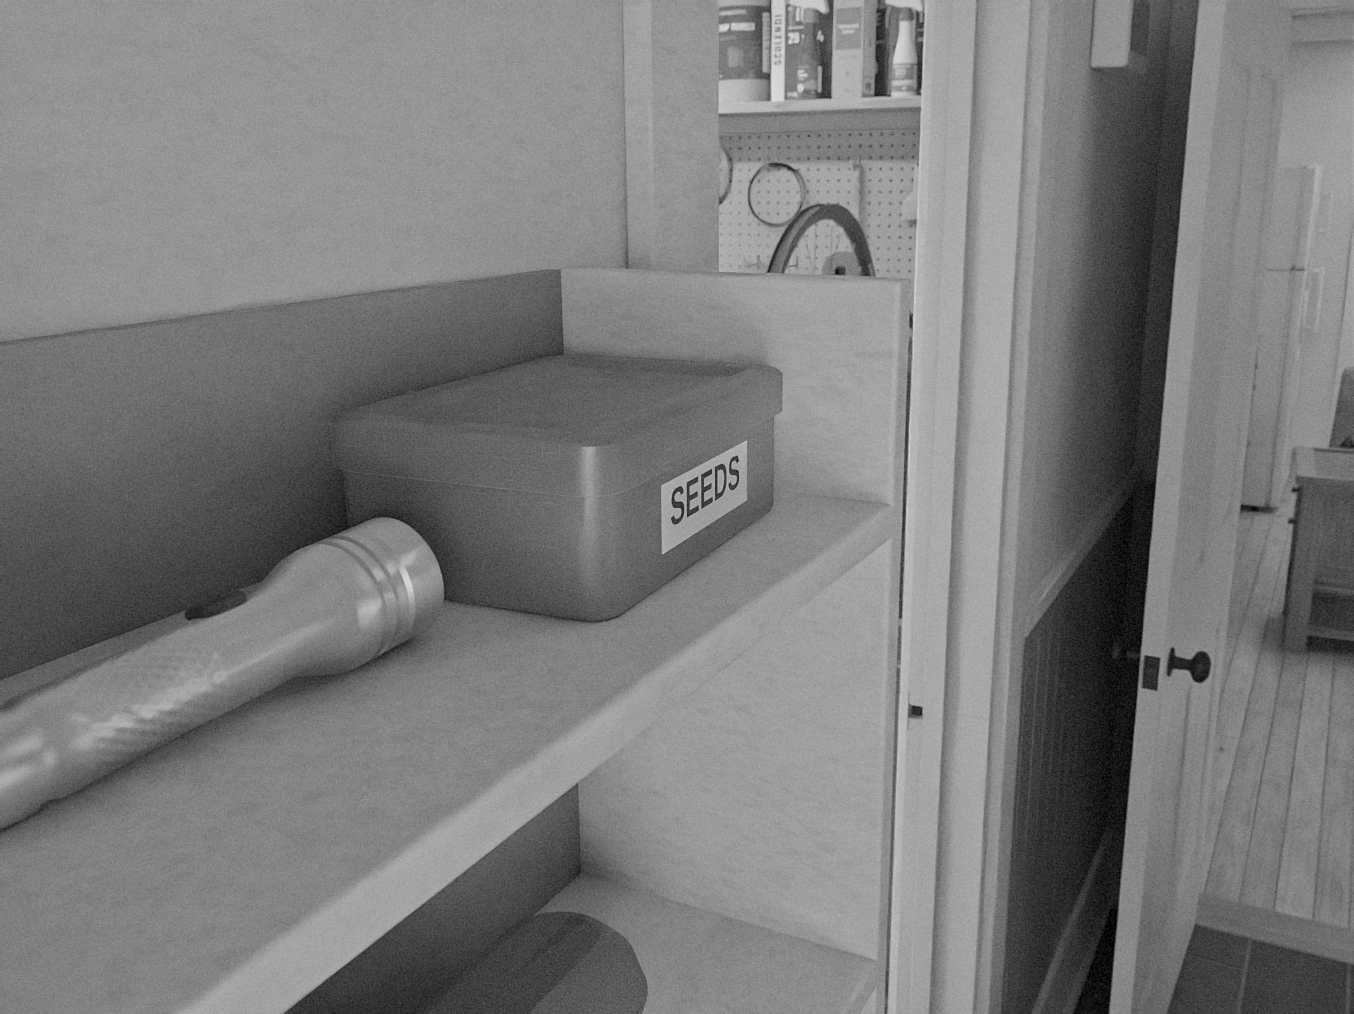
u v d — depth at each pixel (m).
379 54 0.554
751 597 0.489
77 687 0.335
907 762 1.849
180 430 0.470
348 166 0.544
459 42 0.600
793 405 0.635
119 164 0.445
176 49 0.461
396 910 0.309
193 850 0.311
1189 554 2.075
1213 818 3.388
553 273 0.676
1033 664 1.978
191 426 0.474
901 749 1.870
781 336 0.630
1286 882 3.084
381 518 0.439
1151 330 2.677
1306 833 3.308
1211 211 1.813
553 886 0.747
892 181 2.846
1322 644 4.599
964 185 1.609
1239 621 4.837
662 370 0.609
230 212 0.491
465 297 0.612
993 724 1.791
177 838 0.317
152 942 0.274
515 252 0.659
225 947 0.272
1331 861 3.175
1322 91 6.497
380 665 0.426
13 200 0.412
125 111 0.445
